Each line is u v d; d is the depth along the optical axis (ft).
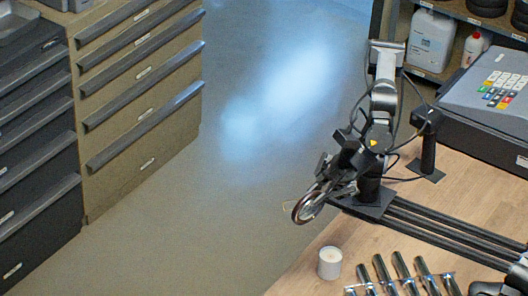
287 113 14.422
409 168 8.804
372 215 8.181
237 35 16.038
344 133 6.882
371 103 6.988
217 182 13.136
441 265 7.879
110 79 11.292
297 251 12.178
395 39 15.846
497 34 14.694
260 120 14.259
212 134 13.949
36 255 11.654
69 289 11.513
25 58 10.070
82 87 11.023
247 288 11.652
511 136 8.683
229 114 14.339
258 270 11.892
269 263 11.993
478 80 9.153
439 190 8.604
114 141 12.084
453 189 8.623
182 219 12.539
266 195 12.975
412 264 7.873
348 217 8.276
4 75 9.900
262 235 12.374
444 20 14.218
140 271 11.791
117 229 12.342
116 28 11.190
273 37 16.040
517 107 8.639
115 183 12.485
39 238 11.539
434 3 13.896
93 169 11.728
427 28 14.239
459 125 8.865
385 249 7.994
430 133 8.412
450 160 8.940
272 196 12.964
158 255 12.016
